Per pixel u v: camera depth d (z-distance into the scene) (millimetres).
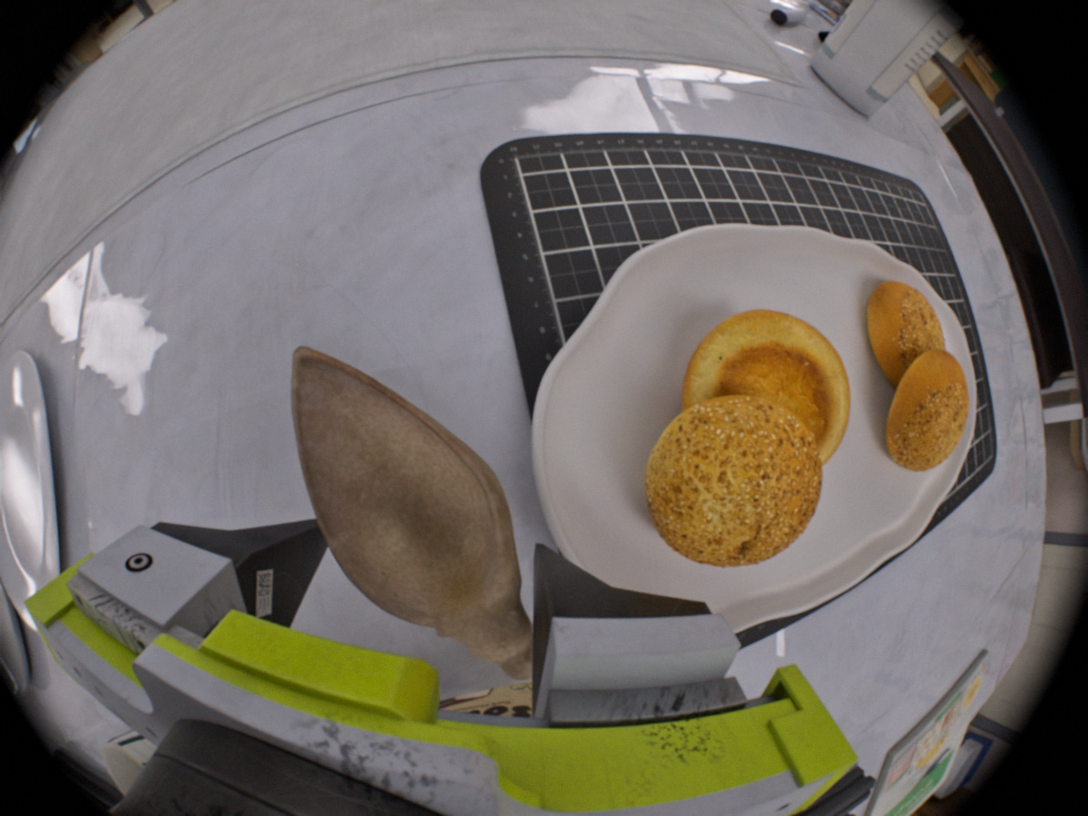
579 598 87
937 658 181
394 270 189
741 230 170
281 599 94
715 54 223
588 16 220
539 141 198
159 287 181
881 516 178
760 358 140
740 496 119
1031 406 219
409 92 200
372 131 198
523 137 201
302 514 175
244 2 220
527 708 138
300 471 177
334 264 188
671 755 50
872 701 175
